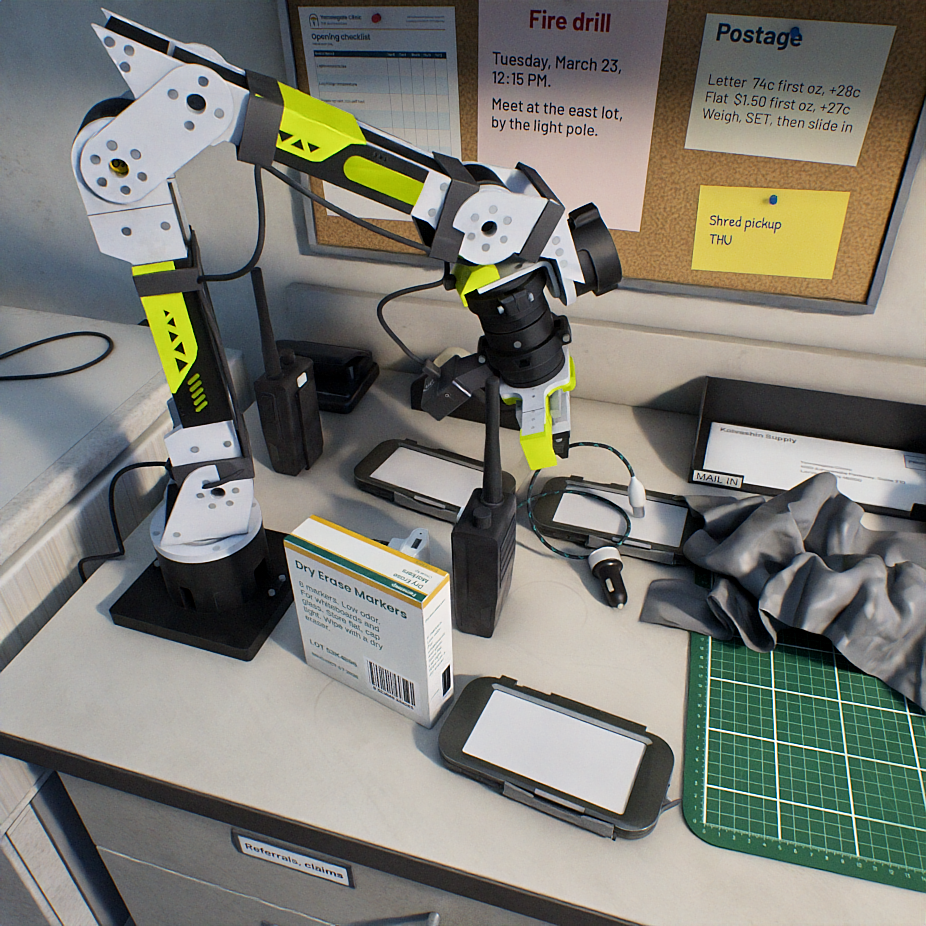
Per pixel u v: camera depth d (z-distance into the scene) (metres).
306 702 0.686
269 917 0.813
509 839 0.590
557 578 0.793
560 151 0.884
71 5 0.969
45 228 1.169
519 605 0.767
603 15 0.799
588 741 0.632
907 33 0.736
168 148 0.532
